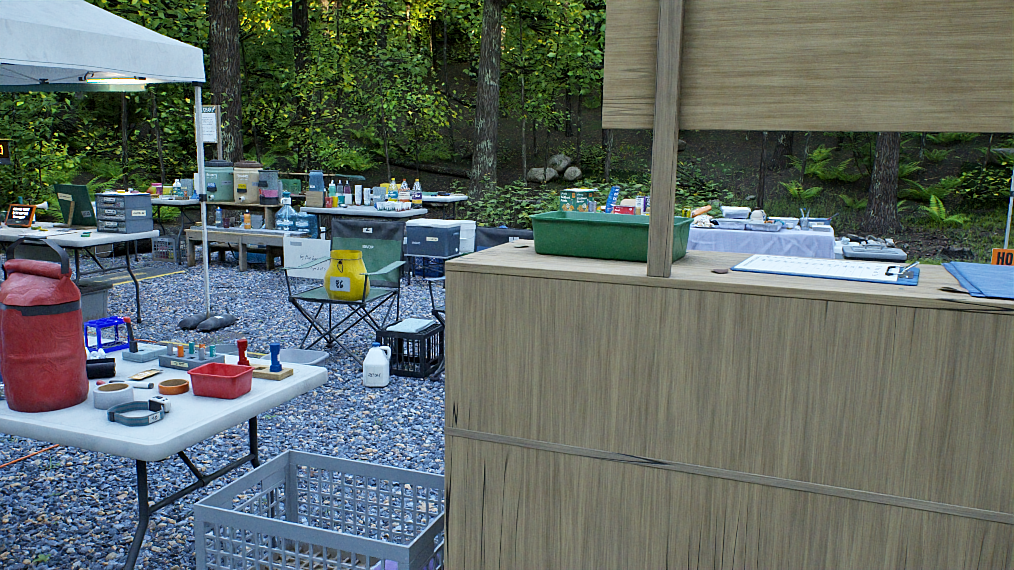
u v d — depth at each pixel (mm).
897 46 1311
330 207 8670
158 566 2882
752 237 7089
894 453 1378
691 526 1526
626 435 1545
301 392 2534
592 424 1566
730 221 7203
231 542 1971
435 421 4400
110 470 3695
